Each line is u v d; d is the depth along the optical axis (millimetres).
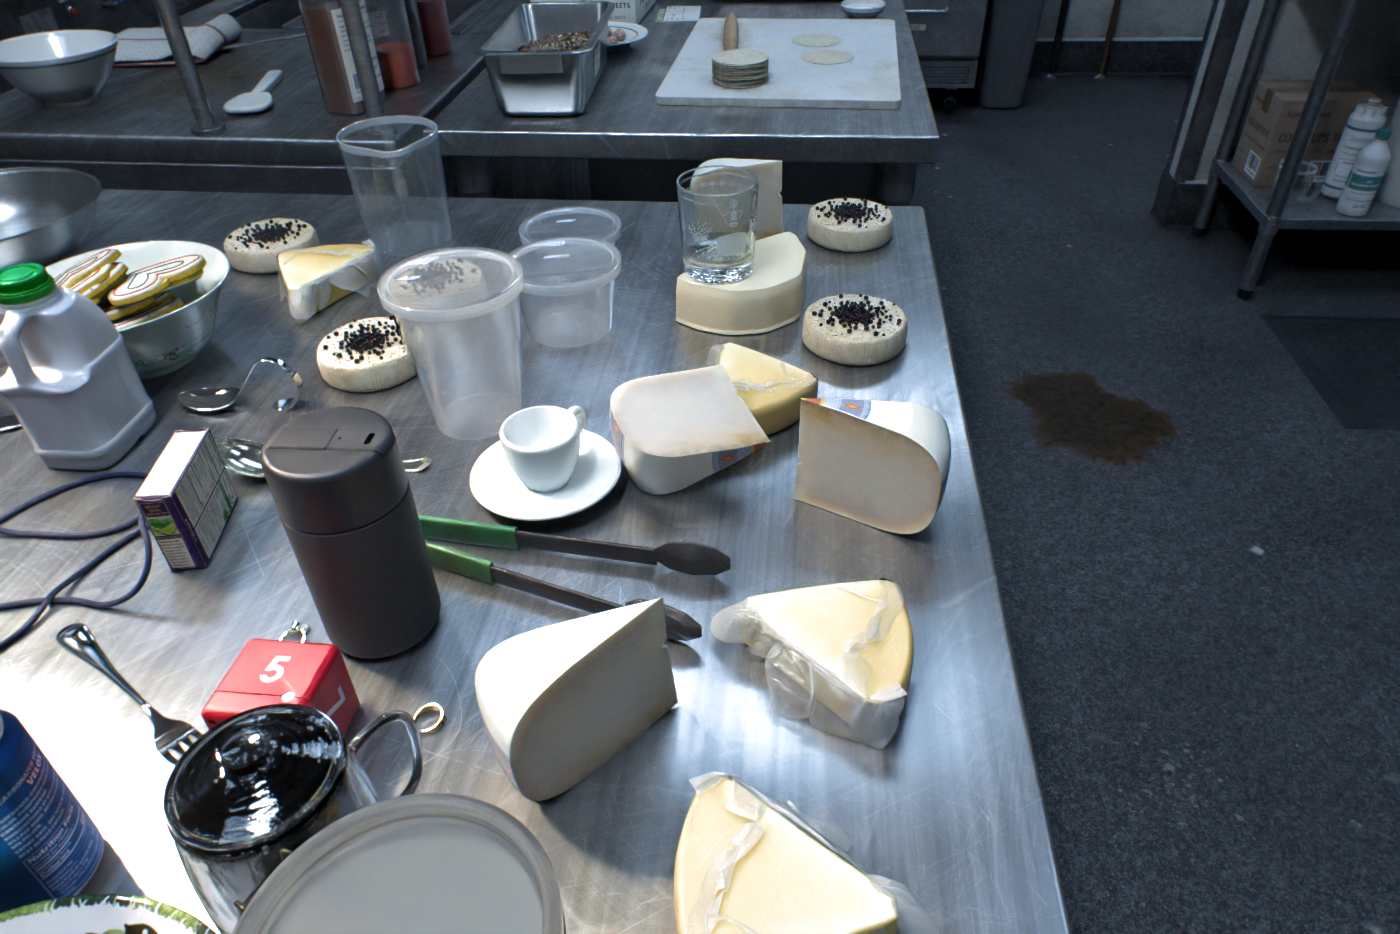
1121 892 1395
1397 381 2429
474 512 776
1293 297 2805
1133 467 2185
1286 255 3023
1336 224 2640
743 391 845
